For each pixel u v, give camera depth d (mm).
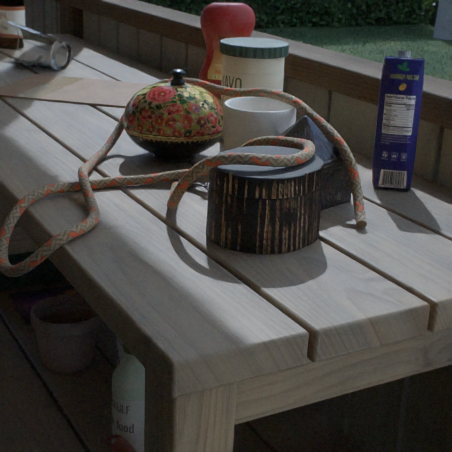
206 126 1082
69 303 1550
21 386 1443
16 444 1287
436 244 877
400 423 1293
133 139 1105
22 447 1280
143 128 1078
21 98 1465
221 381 650
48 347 1465
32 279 1821
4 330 1632
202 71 1381
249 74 1184
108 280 757
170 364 625
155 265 793
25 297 1767
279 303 730
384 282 779
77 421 1352
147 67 1815
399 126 1024
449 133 1114
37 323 1449
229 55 1184
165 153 1098
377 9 10234
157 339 656
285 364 677
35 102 1441
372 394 1342
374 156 1050
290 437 1335
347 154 951
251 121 1012
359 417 1382
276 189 810
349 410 1418
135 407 1207
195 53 1723
